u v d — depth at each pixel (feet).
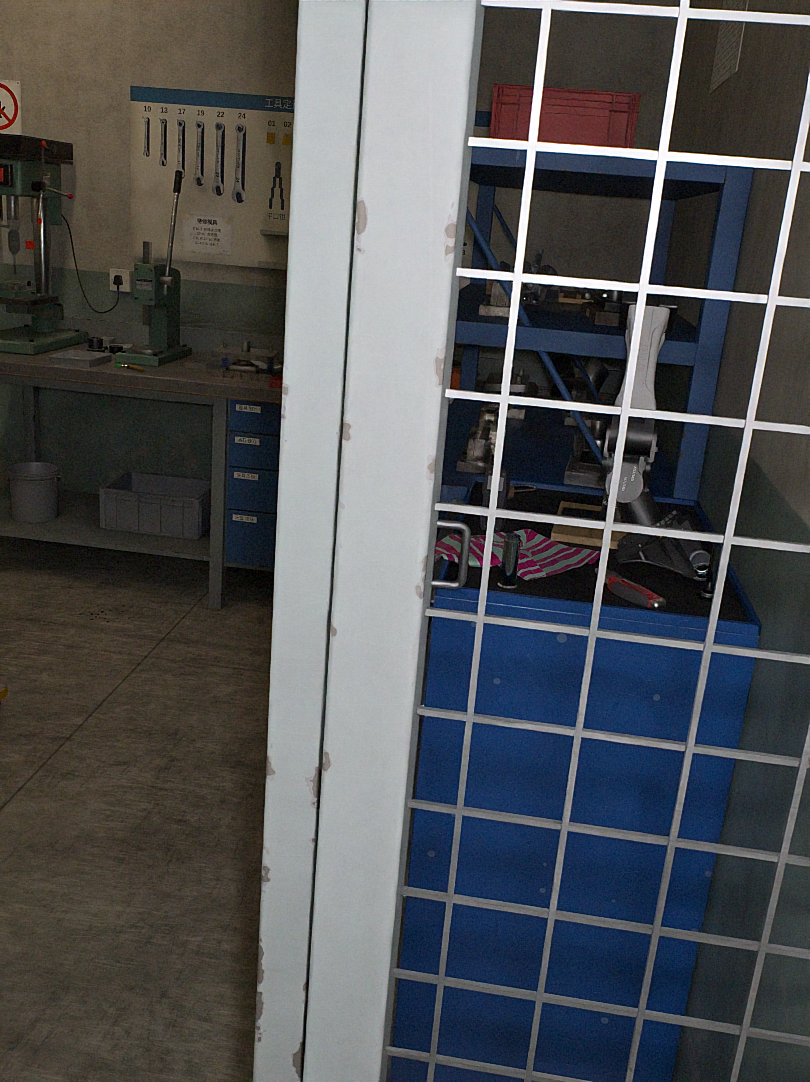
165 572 13.597
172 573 13.582
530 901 5.211
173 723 9.742
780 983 3.782
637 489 5.080
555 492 6.758
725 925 4.712
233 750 9.354
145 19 12.710
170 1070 5.887
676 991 5.245
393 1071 5.651
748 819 4.524
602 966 5.264
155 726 9.660
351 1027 1.665
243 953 6.847
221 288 13.555
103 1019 6.208
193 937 6.956
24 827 7.987
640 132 12.294
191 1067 5.919
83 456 14.530
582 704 1.503
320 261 1.465
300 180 1.435
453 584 4.504
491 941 5.314
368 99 1.250
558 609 4.734
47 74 13.069
